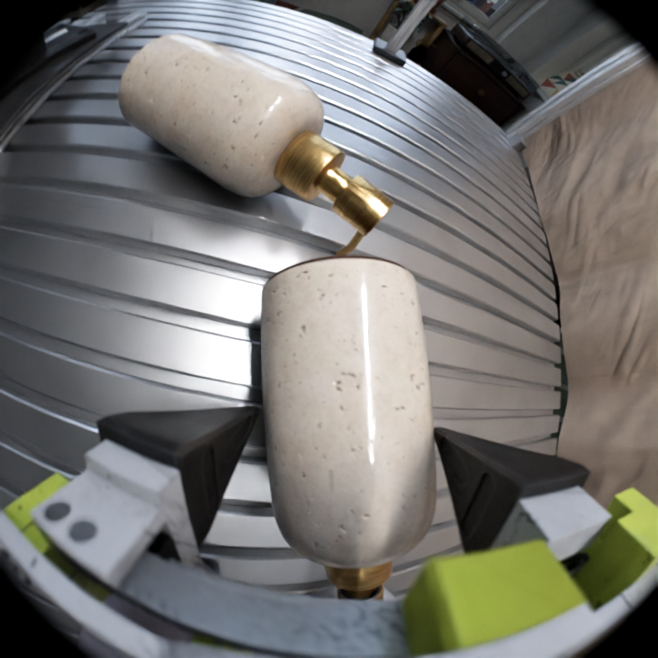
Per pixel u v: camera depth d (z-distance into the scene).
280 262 0.158
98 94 0.113
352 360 0.083
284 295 0.095
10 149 0.076
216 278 0.141
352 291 0.089
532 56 0.695
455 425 0.193
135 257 0.123
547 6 0.356
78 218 0.107
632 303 0.211
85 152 0.116
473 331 0.219
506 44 0.701
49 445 0.082
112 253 0.117
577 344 0.291
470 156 0.293
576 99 0.244
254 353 0.143
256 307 0.148
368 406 0.080
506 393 0.229
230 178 0.109
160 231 0.131
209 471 0.058
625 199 0.211
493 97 0.806
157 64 0.073
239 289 0.146
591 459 0.220
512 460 0.056
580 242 0.299
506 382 0.249
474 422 0.203
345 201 0.119
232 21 0.183
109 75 0.117
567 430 0.272
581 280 0.305
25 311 0.086
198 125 0.089
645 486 0.134
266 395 0.098
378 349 0.086
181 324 0.140
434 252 0.227
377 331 0.087
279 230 0.168
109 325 0.112
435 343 0.197
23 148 0.084
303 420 0.082
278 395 0.090
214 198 0.147
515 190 0.339
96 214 0.113
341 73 0.227
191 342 0.130
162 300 0.127
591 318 0.272
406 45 0.913
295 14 0.235
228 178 0.109
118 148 0.122
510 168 0.361
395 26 0.698
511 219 0.302
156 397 0.117
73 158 0.105
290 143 0.106
